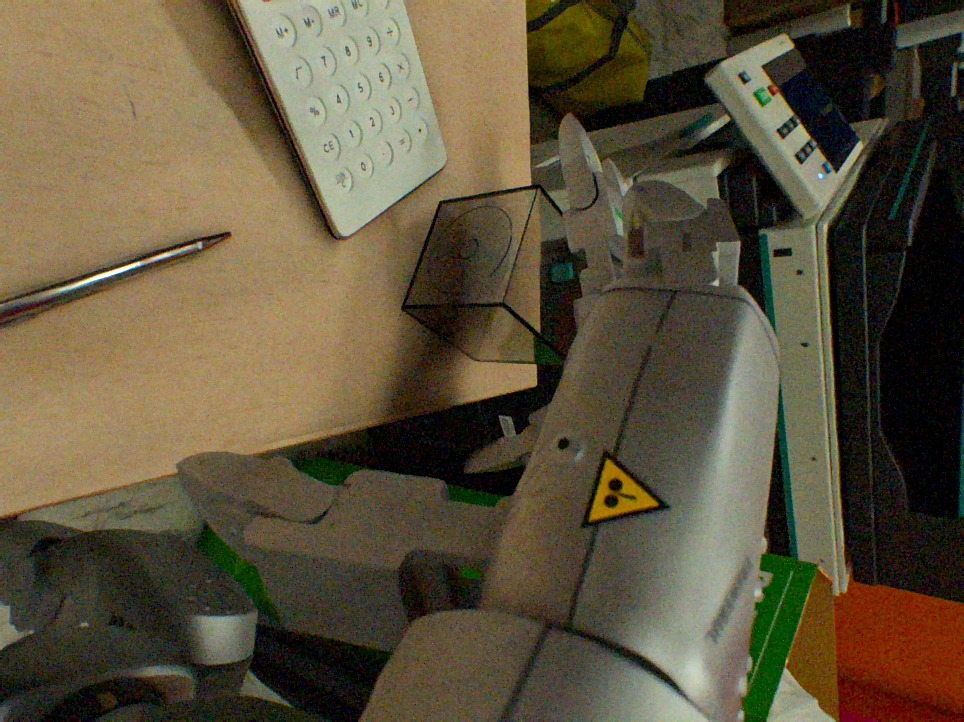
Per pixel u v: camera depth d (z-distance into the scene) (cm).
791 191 72.0
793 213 78.3
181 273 26.2
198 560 61.8
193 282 26.6
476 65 40.8
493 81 42.3
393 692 7.5
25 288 22.0
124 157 24.3
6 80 21.4
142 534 65.9
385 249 35.1
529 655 7.2
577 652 7.2
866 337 75.7
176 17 25.7
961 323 76.0
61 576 68.8
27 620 70.2
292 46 27.6
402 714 7.1
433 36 37.6
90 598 62.3
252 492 13.2
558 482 9.6
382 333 35.2
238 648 54.8
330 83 29.5
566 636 7.4
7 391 21.7
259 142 28.8
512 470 126.2
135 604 55.8
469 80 40.3
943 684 133.5
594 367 10.8
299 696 84.1
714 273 13.1
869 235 71.5
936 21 307.6
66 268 22.9
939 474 88.9
